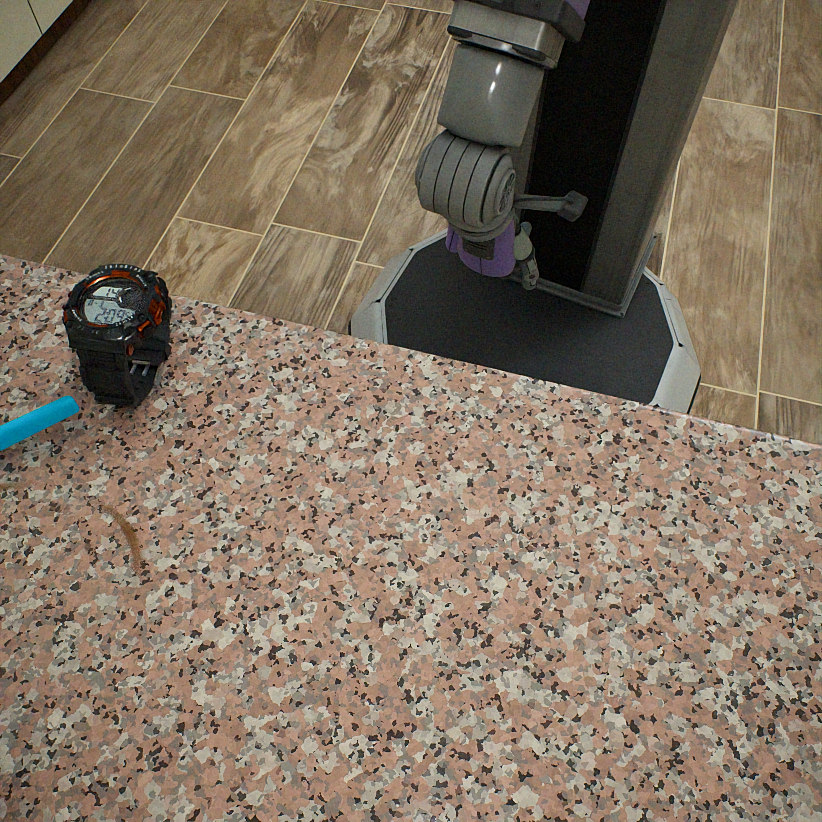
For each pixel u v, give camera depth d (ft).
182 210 5.961
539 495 1.454
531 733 1.238
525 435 1.520
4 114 6.540
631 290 4.440
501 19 1.905
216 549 1.398
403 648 1.307
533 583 1.365
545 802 1.187
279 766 1.212
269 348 1.629
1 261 1.753
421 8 7.338
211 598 1.351
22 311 1.679
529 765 1.213
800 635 1.319
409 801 1.187
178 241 5.794
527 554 1.393
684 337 4.430
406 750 1.225
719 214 5.942
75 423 1.534
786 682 1.279
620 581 1.367
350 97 6.659
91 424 1.533
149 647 1.307
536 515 1.432
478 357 4.226
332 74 6.821
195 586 1.362
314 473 1.477
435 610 1.340
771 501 1.447
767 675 1.284
